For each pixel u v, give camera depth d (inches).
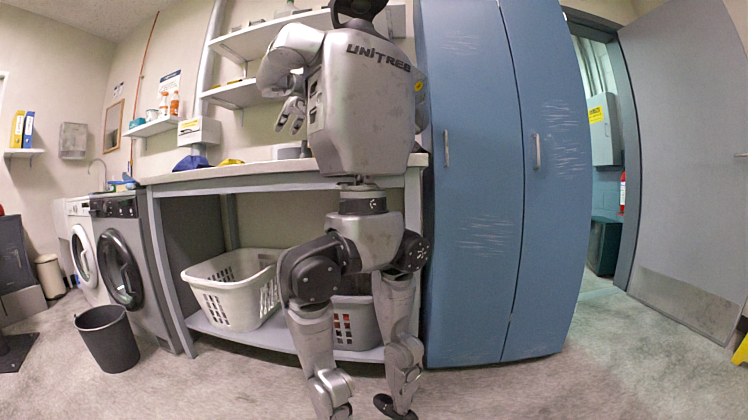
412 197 24.63
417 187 24.47
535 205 28.09
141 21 49.14
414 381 22.79
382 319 23.34
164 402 20.18
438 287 30.64
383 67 15.40
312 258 15.19
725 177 16.51
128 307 29.41
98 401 13.68
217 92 38.01
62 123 38.29
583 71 70.65
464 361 31.53
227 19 47.82
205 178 26.39
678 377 13.61
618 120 58.14
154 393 21.05
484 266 29.69
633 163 44.90
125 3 36.12
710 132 18.69
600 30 38.66
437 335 31.45
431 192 32.19
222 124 50.99
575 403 20.13
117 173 57.99
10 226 18.08
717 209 18.87
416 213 24.77
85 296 39.03
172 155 53.76
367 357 29.46
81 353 20.72
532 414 21.02
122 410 14.87
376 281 22.88
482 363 31.28
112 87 55.41
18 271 19.05
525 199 28.18
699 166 22.99
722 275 16.08
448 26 26.55
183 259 38.28
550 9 23.93
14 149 19.13
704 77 16.24
